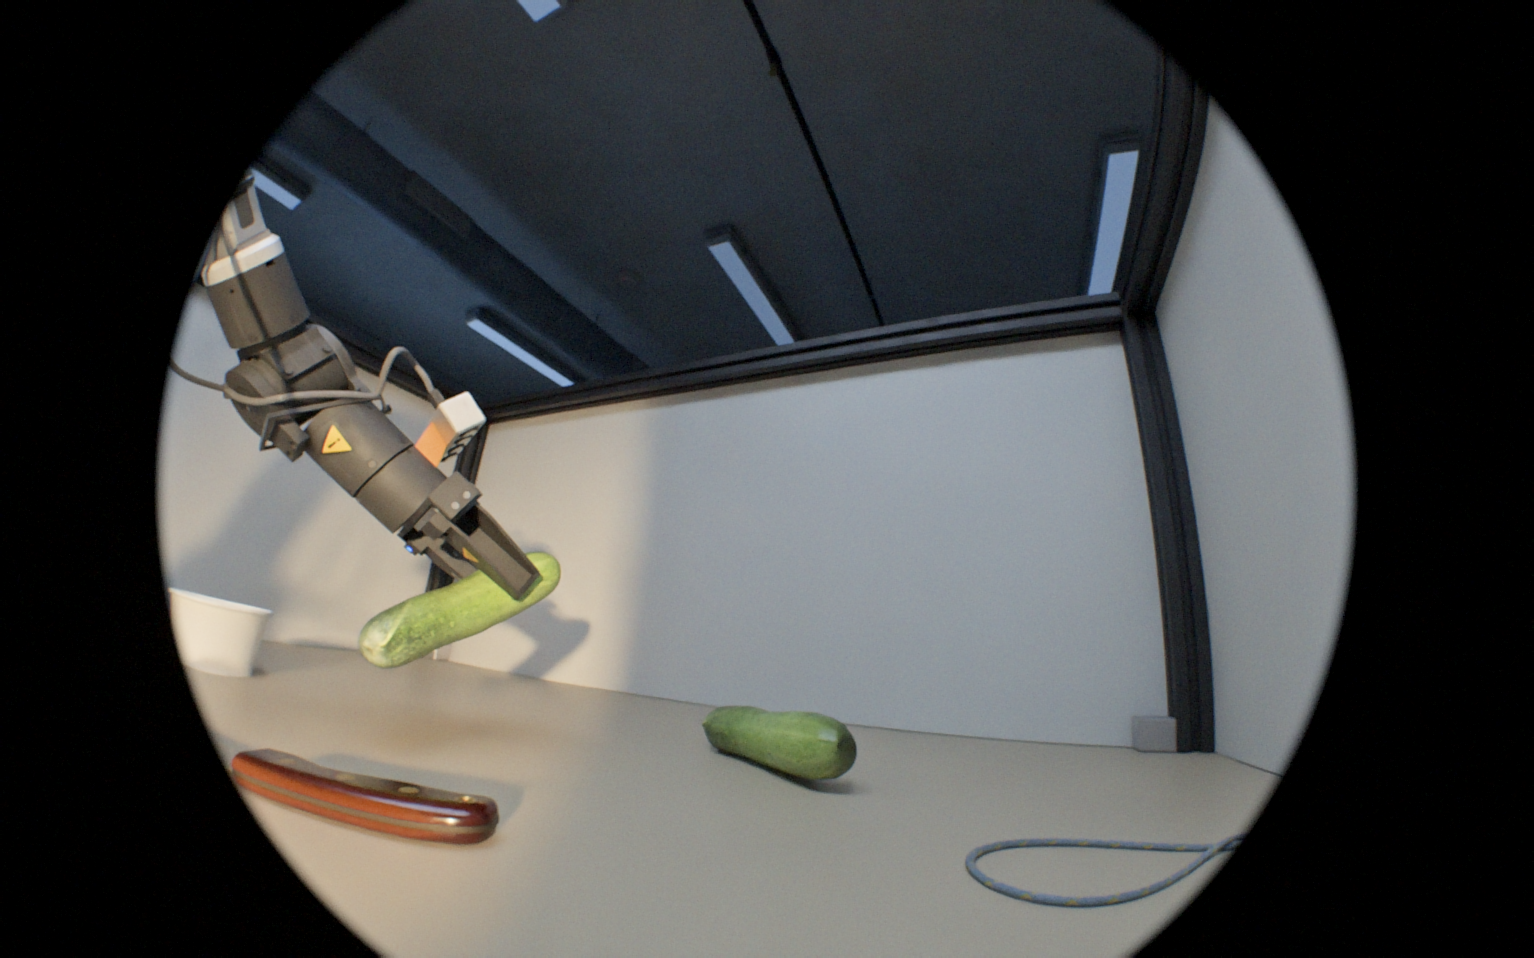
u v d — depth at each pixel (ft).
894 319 11.471
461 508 1.061
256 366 0.953
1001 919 0.517
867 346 2.592
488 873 0.538
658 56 6.306
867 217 8.780
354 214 9.121
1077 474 2.125
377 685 1.802
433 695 1.795
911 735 1.986
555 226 9.473
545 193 8.698
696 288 11.007
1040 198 7.921
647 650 2.742
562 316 10.516
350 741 0.980
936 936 0.484
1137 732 1.680
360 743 0.982
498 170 8.212
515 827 0.695
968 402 2.422
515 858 0.592
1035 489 2.181
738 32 5.949
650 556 2.920
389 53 5.982
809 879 0.626
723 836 0.763
